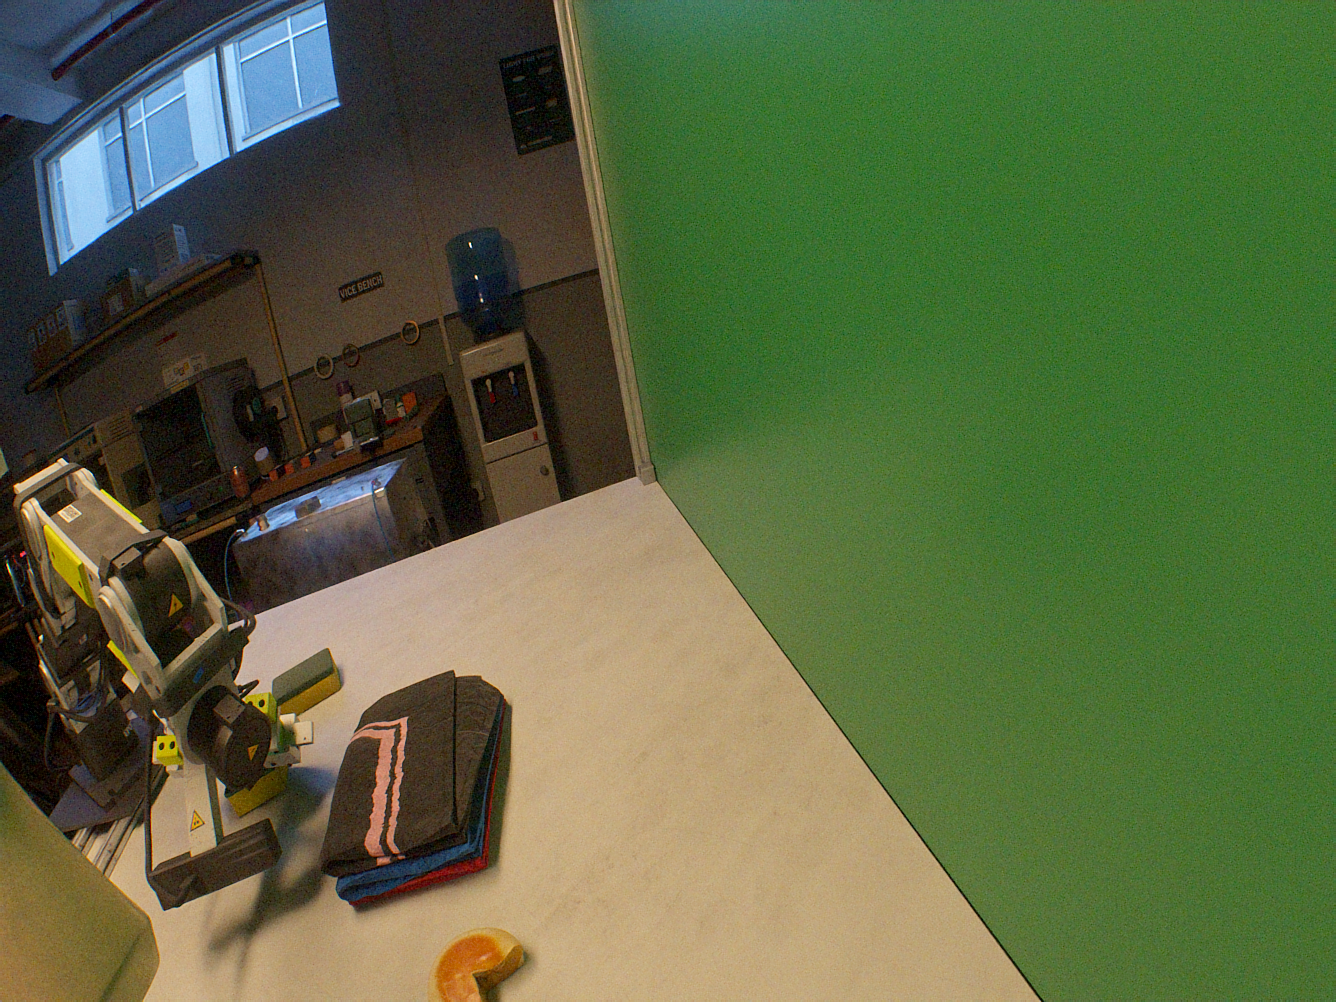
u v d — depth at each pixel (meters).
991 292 0.196
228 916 0.353
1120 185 0.128
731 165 0.399
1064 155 0.145
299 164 2.059
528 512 2.499
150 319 1.929
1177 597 0.139
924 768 0.325
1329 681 0.085
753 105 0.340
